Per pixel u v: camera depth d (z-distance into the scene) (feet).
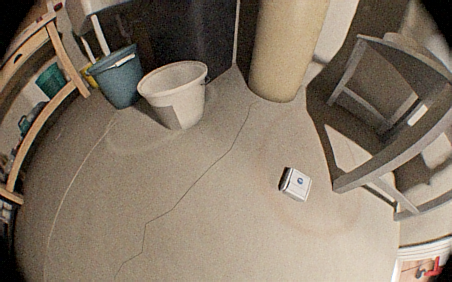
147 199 0.889
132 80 1.297
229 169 1.075
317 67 1.613
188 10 0.765
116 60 0.894
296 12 0.574
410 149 0.211
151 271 0.568
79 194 0.767
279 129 1.343
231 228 0.822
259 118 1.417
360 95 1.410
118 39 2.552
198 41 1.139
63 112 1.836
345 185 0.795
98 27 0.654
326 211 0.859
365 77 1.113
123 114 1.469
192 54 1.291
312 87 1.983
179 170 1.050
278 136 1.288
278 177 1.045
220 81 1.863
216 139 1.235
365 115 1.582
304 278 0.556
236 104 1.537
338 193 0.931
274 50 1.018
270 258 0.689
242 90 1.729
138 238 0.700
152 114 1.429
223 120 1.375
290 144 1.239
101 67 0.804
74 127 1.363
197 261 0.670
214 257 0.697
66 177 0.824
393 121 1.099
